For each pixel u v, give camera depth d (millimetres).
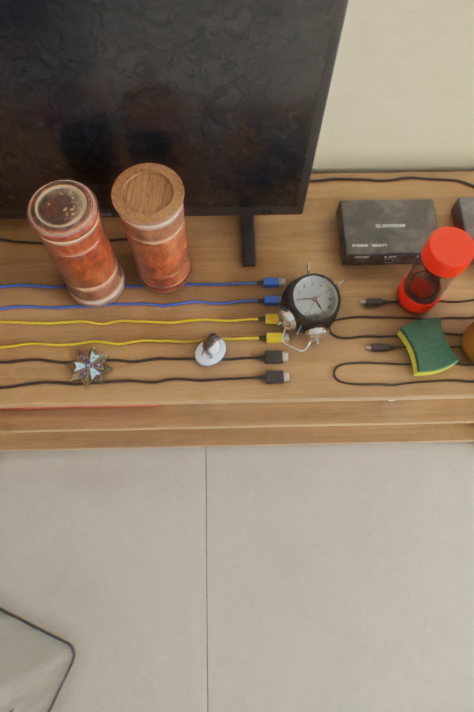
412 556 1316
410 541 1328
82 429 1140
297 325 906
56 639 1227
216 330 925
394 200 973
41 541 1322
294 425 1148
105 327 925
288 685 1217
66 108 714
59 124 740
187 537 1328
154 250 814
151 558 1310
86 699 1205
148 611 1269
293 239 990
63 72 662
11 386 882
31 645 1104
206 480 1377
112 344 911
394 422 1149
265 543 1324
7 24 602
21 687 915
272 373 887
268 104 716
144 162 814
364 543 1326
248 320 925
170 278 900
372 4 748
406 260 954
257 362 905
